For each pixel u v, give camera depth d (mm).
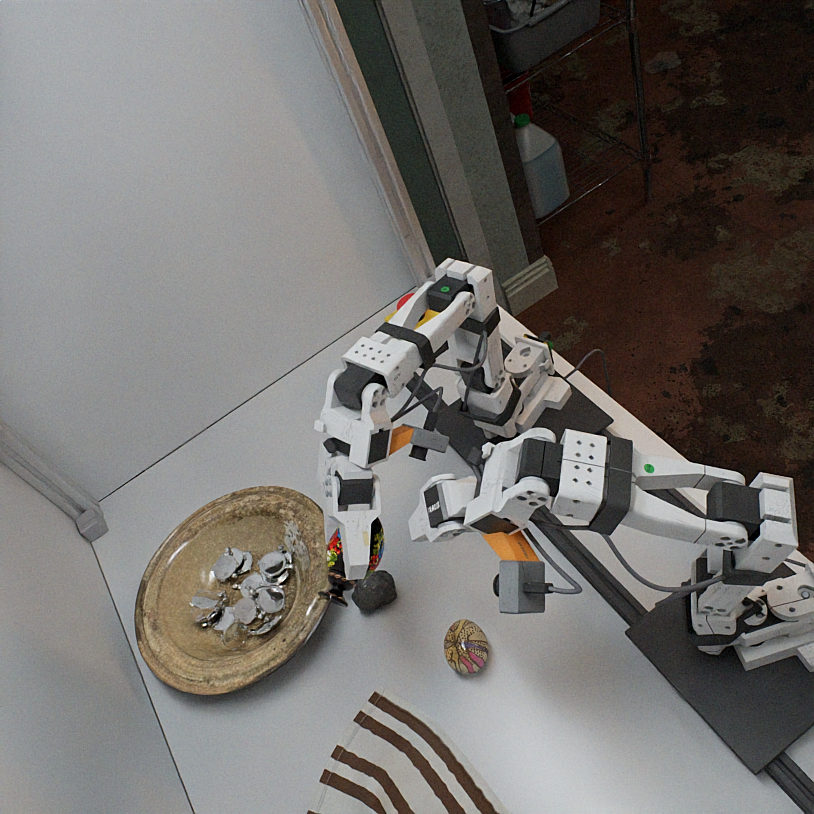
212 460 1091
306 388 1124
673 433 1969
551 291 2382
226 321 1049
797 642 694
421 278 1147
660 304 2233
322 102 947
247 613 904
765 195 2376
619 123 2788
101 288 931
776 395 1952
